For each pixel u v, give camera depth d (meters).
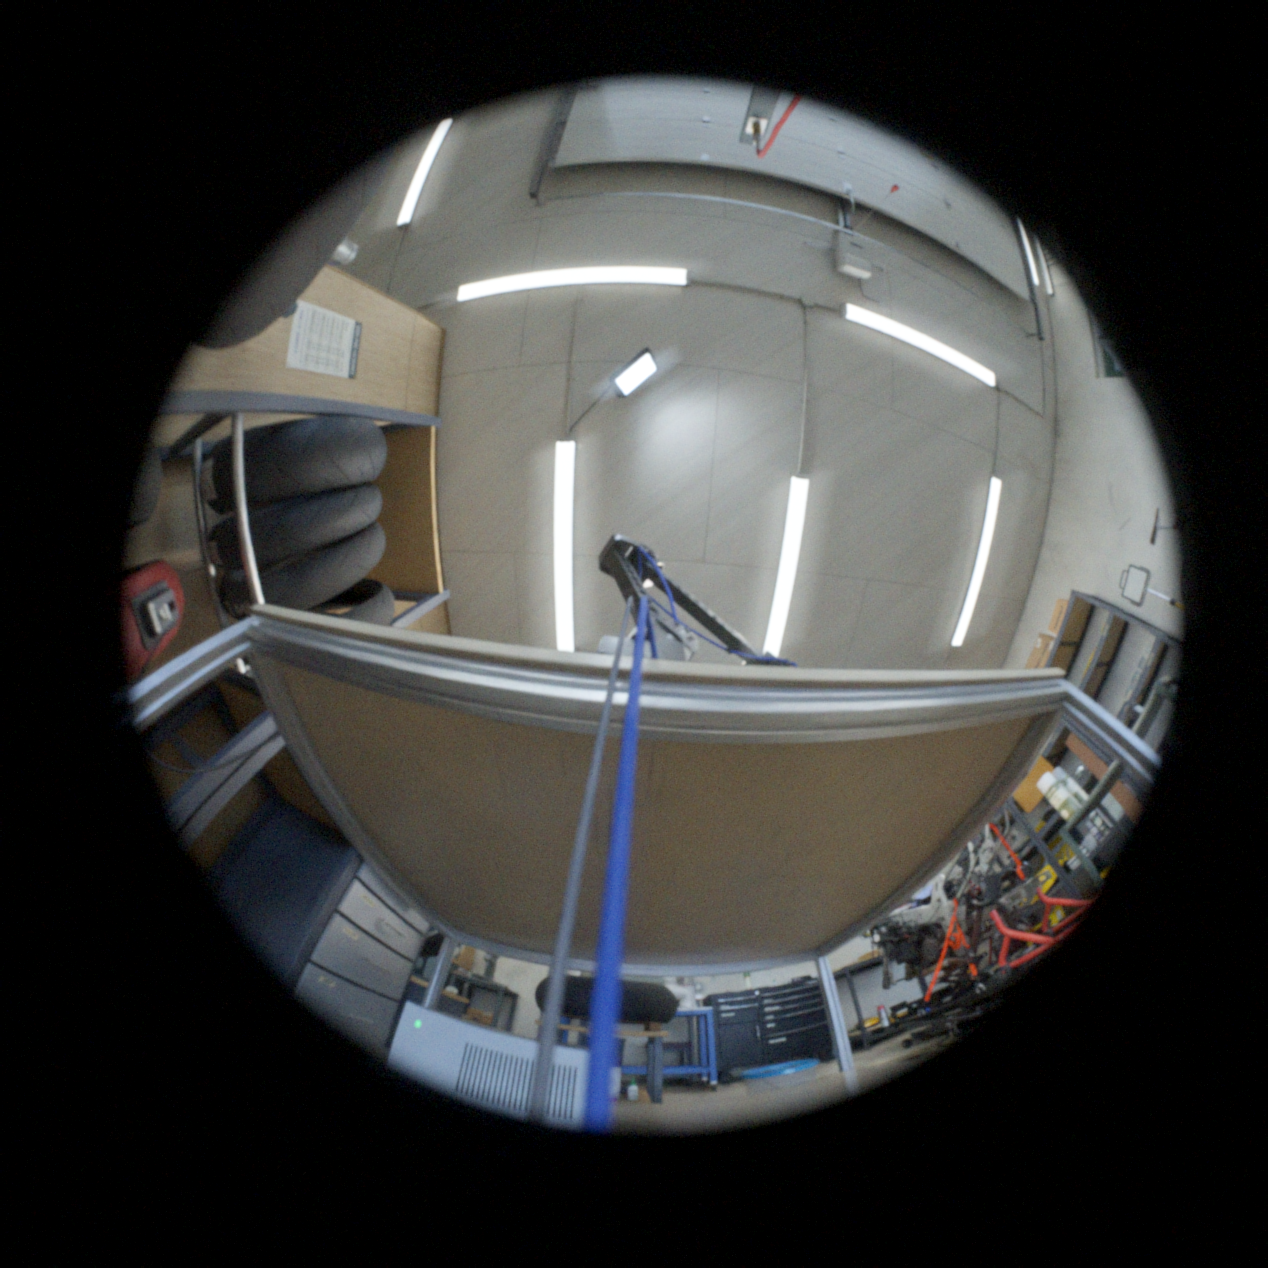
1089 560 1.372
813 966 2.017
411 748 0.368
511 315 1.543
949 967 0.807
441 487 1.940
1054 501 1.707
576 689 0.289
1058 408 1.405
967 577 2.095
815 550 2.069
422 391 1.536
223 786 0.283
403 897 0.564
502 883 0.507
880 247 1.220
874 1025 1.063
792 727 0.296
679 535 2.058
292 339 0.585
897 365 1.579
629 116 0.741
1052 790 0.482
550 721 0.287
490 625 2.290
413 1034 0.203
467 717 0.340
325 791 0.398
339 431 0.548
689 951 0.673
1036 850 1.339
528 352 1.645
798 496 1.901
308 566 0.566
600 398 1.767
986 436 1.673
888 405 1.693
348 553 0.670
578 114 0.706
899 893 0.559
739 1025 1.341
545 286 1.475
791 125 0.692
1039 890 0.656
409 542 1.158
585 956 0.726
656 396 1.762
